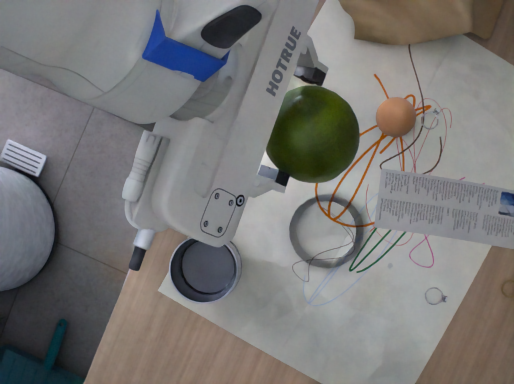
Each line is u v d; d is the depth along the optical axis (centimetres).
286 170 54.2
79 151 172.7
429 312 79.6
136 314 79.6
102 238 171.5
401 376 79.1
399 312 79.6
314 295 79.7
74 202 172.0
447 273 79.8
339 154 52.5
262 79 48.3
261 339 79.4
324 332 79.5
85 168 172.5
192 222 46.8
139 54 37.6
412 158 80.6
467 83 81.1
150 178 45.2
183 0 38.8
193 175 45.9
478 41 81.4
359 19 79.1
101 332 170.1
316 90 53.2
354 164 80.6
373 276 79.8
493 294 79.7
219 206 48.3
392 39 80.1
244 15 38.3
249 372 79.2
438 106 81.0
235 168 48.5
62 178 172.3
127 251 171.3
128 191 44.4
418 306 79.6
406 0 77.2
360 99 81.0
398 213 80.2
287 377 79.2
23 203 148.2
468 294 79.7
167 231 80.2
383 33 79.6
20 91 173.6
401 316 79.5
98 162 172.5
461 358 79.3
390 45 81.4
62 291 170.7
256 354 79.3
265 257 80.0
